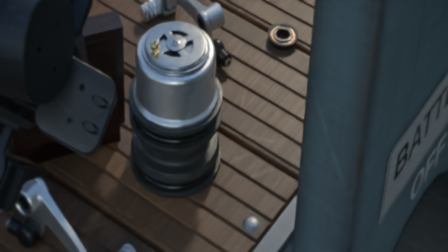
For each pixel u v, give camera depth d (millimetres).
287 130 1089
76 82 727
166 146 989
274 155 1069
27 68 655
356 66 315
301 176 351
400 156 367
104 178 1036
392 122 347
